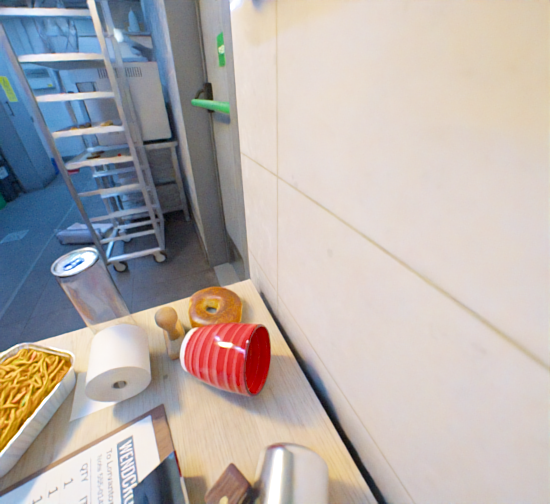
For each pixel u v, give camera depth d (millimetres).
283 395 293
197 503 208
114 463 229
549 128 71
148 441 247
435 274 124
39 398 249
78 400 284
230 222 1355
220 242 1591
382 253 157
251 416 273
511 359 97
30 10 867
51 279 1567
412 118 115
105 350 271
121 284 1525
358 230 175
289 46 195
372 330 185
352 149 160
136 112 1697
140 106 1689
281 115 239
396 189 135
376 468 224
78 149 4630
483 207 95
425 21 97
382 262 159
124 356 270
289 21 186
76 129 1194
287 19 187
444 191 109
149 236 2030
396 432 183
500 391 103
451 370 126
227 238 1577
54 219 2357
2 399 243
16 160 2922
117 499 206
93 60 1065
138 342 299
